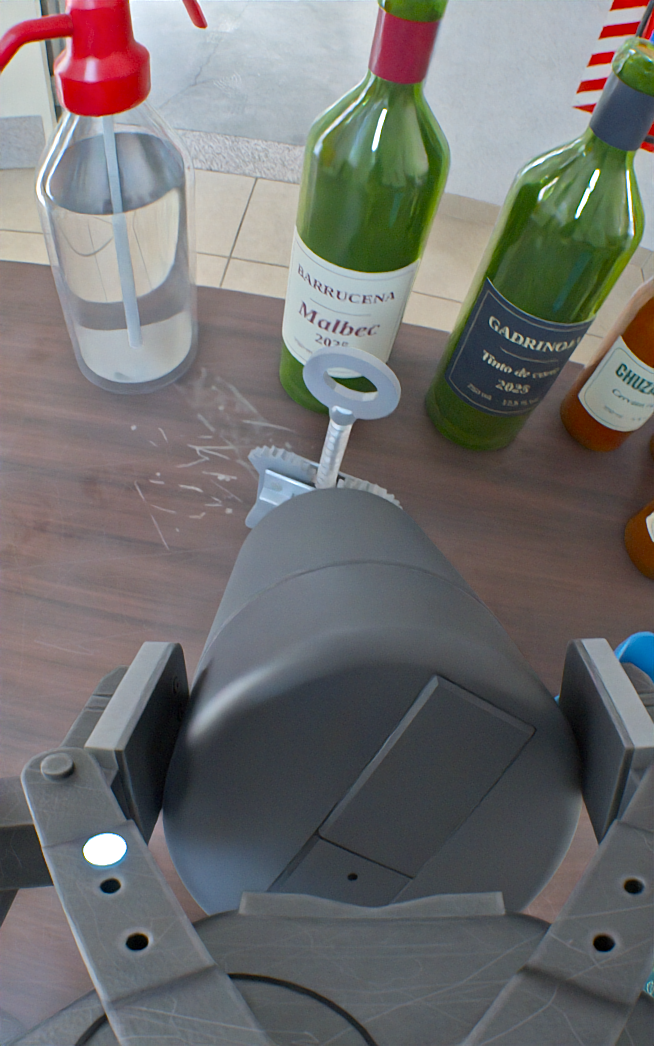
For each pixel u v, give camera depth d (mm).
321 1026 57
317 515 206
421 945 66
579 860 377
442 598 133
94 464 459
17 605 411
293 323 429
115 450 465
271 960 65
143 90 302
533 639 438
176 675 133
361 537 172
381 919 71
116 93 290
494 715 109
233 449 475
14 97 1598
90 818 86
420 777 111
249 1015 51
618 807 99
